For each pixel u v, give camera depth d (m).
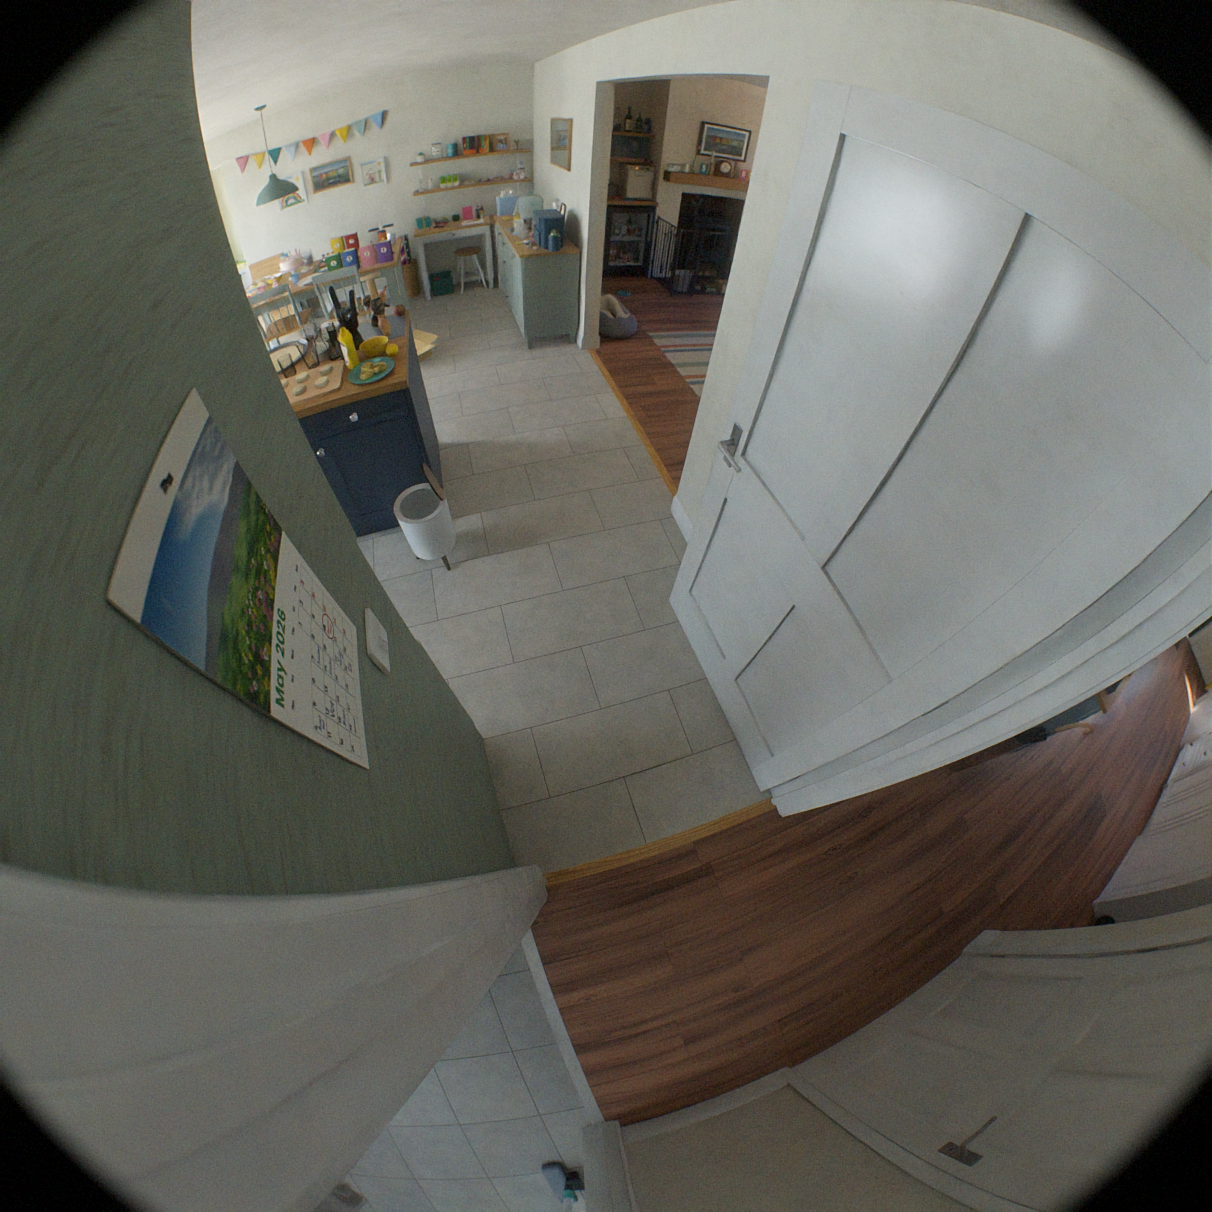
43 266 0.063
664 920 1.497
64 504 0.127
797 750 1.417
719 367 1.642
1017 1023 0.657
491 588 2.182
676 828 1.683
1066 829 1.590
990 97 0.256
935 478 0.703
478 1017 1.250
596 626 2.112
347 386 1.557
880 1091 0.752
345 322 1.586
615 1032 1.254
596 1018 1.283
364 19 0.505
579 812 1.699
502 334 3.435
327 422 1.612
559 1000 1.315
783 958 1.409
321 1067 0.102
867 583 0.966
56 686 0.112
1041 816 1.648
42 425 0.102
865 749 1.138
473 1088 1.076
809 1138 0.662
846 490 0.930
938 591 0.769
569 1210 0.629
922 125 0.342
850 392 0.831
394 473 1.974
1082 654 0.485
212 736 0.243
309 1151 0.064
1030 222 0.306
